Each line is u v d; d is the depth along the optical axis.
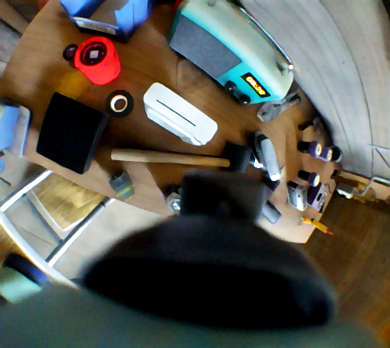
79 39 0.185
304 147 0.444
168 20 0.237
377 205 0.664
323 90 0.350
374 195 0.587
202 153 0.367
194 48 0.220
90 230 1.153
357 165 0.563
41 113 0.207
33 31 0.109
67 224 0.932
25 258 0.182
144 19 0.214
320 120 0.502
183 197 0.053
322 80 0.315
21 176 0.772
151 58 0.262
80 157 0.240
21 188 0.434
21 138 0.188
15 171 0.731
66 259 1.120
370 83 0.173
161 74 0.282
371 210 0.785
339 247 0.969
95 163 0.290
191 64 0.294
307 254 1.266
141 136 0.310
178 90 0.305
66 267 1.139
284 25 0.218
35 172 0.834
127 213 1.237
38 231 0.938
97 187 0.305
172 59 0.277
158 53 0.263
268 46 0.182
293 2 0.137
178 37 0.203
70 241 0.630
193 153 0.359
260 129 0.403
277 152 0.450
